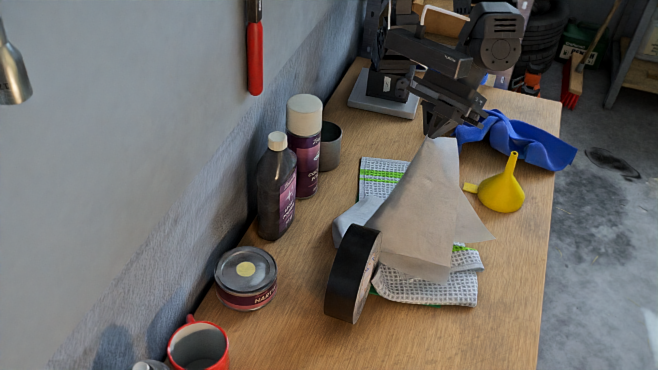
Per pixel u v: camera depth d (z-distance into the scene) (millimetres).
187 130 751
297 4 1016
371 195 1158
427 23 1591
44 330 576
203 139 802
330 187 1201
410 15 1281
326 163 1220
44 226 535
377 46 1341
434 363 920
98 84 555
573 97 3068
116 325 753
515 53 819
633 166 2789
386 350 931
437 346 942
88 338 697
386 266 1040
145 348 852
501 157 1307
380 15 1661
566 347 2032
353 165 1256
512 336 965
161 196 731
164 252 829
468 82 875
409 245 977
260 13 821
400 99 1402
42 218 529
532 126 1329
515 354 940
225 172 967
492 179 1189
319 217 1137
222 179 962
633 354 2028
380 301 1000
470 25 833
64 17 490
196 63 727
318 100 1072
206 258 986
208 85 774
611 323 2117
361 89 1438
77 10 502
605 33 3332
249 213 1141
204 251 969
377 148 1303
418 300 988
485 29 798
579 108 3123
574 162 2784
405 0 1272
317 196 1179
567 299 2185
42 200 523
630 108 3153
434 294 996
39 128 496
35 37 465
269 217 1042
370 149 1299
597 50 3342
